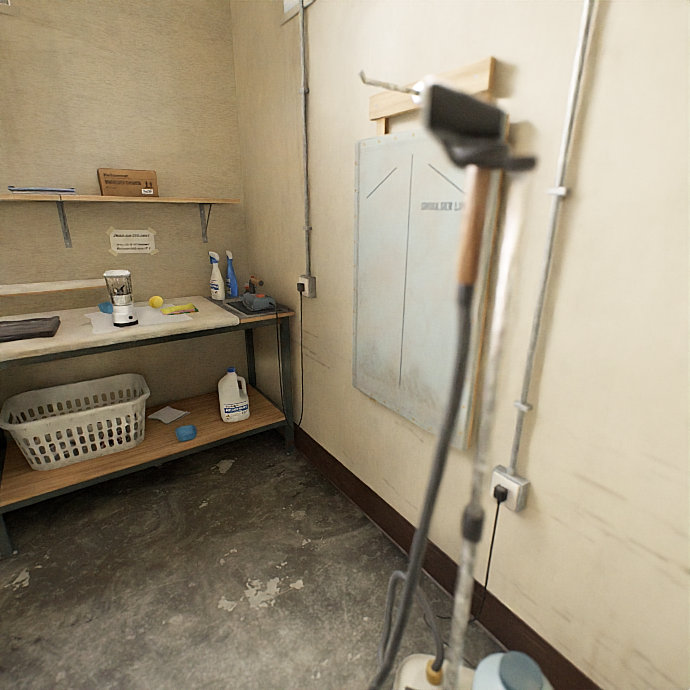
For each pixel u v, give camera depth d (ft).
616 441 3.104
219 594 5.018
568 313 3.224
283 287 7.292
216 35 6.981
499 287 1.710
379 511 6.012
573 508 3.495
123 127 6.582
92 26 6.036
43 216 6.306
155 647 4.407
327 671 4.196
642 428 2.941
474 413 4.202
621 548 3.222
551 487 3.631
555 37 2.937
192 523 6.138
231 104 7.410
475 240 1.660
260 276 8.038
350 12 4.610
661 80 2.499
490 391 1.851
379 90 4.464
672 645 3.044
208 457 7.759
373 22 4.352
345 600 4.958
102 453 6.318
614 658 3.440
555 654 3.906
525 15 3.077
